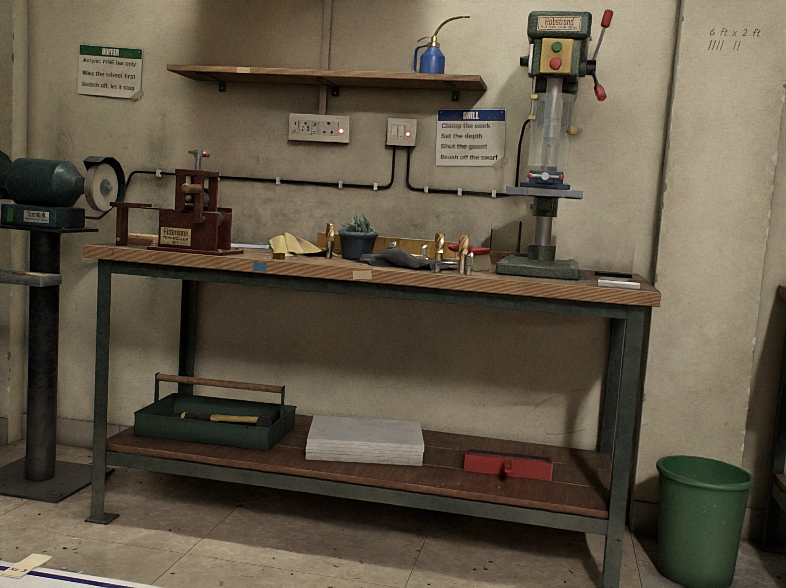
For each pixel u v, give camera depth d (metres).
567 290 2.006
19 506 2.451
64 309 2.997
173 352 2.922
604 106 2.539
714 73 2.392
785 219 2.463
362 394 2.790
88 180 2.455
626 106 2.526
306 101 2.735
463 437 2.650
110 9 2.850
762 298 2.497
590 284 2.055
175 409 2.704
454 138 2.640
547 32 2.138
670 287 2.472
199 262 2.202
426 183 2.677
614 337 2.565
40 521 2.353
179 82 2.822
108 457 2.352
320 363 2.811
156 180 2.874
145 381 2.956
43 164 2.507
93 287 2.964
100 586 0.848
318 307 2.794
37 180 2.487
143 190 2.888
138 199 2.895
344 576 2.127
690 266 2.455
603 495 2.192
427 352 2.729
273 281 2.199
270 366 2.850
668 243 2.462
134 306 2.937
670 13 2.476
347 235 2.344
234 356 2.875
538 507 2.114
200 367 2.906
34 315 2.578
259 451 2.372
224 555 2.205
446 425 2.739
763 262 2.412
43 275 2.448
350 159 2.722
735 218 2.416
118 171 2.591
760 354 2.513
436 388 2.734
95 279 2.959
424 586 2.101
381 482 2.196
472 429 2.722
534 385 2.665
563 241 2.603
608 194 2.561
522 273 2.164
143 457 2.329
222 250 2.262
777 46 2.351
